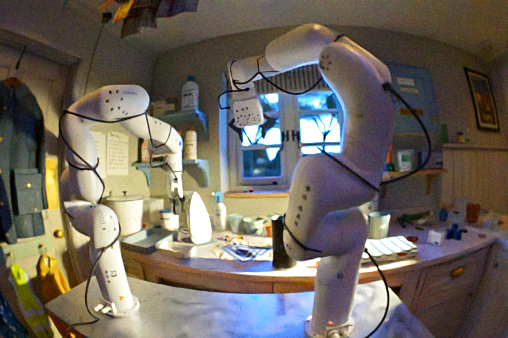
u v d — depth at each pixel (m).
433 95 0.949
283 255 0.705
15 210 0.429
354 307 0.433
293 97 1.503
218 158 1.422
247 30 1.362
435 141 1.091
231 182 1.583
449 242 0.611
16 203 0.429
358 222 0.336
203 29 1.294
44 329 0.360
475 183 0.940
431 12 0.724
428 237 0.696
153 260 0.779
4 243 0.348
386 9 0.898
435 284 0.548
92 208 0.396
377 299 0.439
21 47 0.355
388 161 1.078
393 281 0.598
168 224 1.262
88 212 0.385
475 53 0.866
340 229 0.325
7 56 0.285
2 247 0.323
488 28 0.457
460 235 0.583
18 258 0.412
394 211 1.154
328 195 0.268
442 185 1.032
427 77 0.952
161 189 1.527
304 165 0.294
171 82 1.506
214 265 0.765
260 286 0.708
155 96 1.540
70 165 0.340
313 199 0.275
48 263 0.596
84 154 0.355
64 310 0.293
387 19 1.005
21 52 0.376
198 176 1.456
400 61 1.131
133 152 1.381
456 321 0.478
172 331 0.366
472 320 0.391
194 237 0.998
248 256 0.847
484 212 0.758
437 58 1.038
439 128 0.949
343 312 0.331
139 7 0.520
